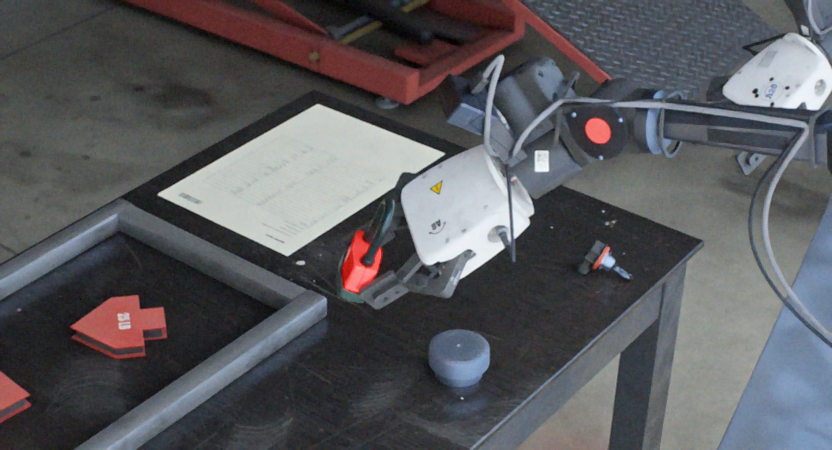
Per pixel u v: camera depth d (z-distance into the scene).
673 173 3.573
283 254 1.696
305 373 1.514
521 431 1.521
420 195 1.397
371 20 4.269
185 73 3.969
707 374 2.914
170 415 1.431
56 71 3.973
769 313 3.091
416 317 1.599
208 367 1.477
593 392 2.863
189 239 1.672
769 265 3.245
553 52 4.117
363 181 1.835
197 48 4.099
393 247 1.713
